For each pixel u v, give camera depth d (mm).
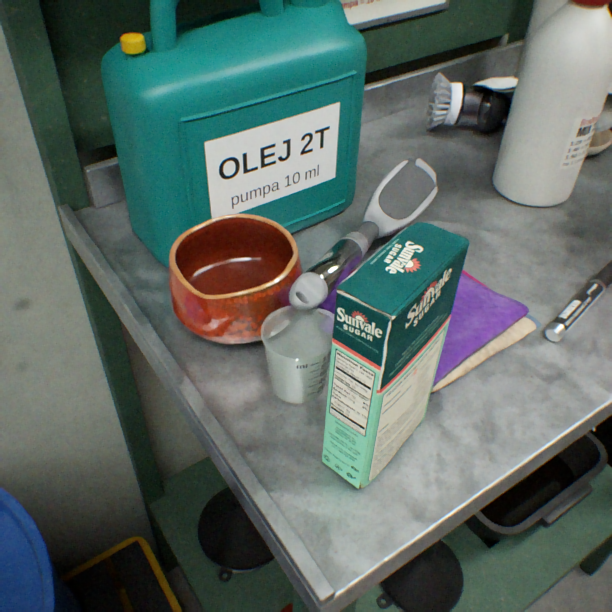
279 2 565
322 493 447
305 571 393
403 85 870
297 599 442
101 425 1026
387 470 461
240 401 507
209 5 686
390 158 798
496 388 520
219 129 541
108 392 990
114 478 1127
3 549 624
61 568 1195
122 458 1107
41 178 723
